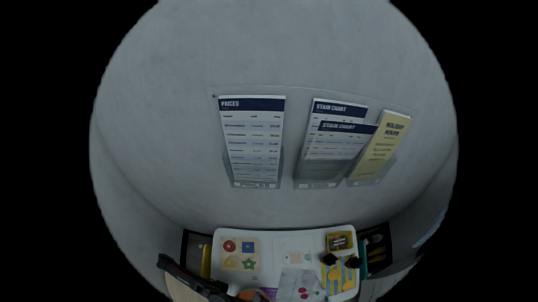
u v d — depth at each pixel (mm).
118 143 293
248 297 433
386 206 662
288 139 287
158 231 657
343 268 545
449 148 322
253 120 240
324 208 551
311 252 640
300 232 726
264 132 258
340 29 146
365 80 199
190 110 240
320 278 522
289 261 608
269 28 154
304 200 486
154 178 420
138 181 461
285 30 156
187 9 110
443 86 129
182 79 197
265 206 518
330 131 208
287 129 270
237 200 486
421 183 528
